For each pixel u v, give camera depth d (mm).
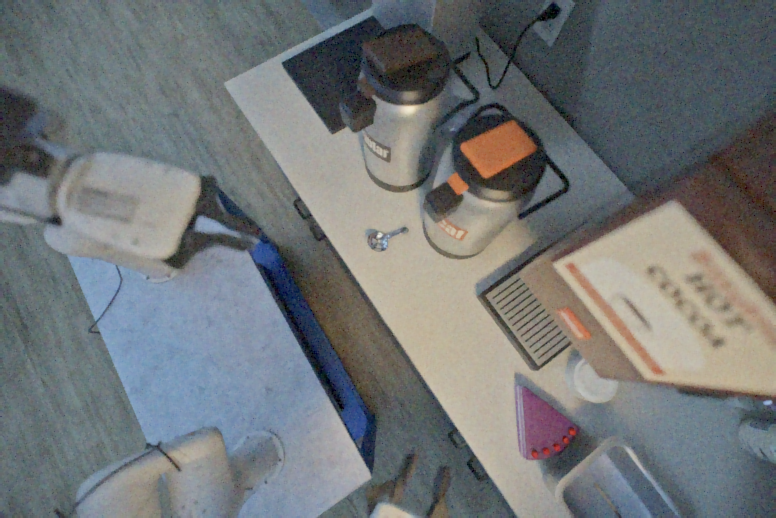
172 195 378
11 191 332
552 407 724
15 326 1635
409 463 505
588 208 893
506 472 736
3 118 262
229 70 2022
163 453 564
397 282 830
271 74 964
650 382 427
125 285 964
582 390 742
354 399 1462
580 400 777
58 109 1925
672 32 658
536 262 504
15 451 1508
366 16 1024
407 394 1614
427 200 568
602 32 765
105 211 354
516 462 741
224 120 1940
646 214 296
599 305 426
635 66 747
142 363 915
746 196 246
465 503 1511
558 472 696
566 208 891
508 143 521
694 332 324
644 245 316
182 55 2038
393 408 1597
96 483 513
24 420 1538
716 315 293
